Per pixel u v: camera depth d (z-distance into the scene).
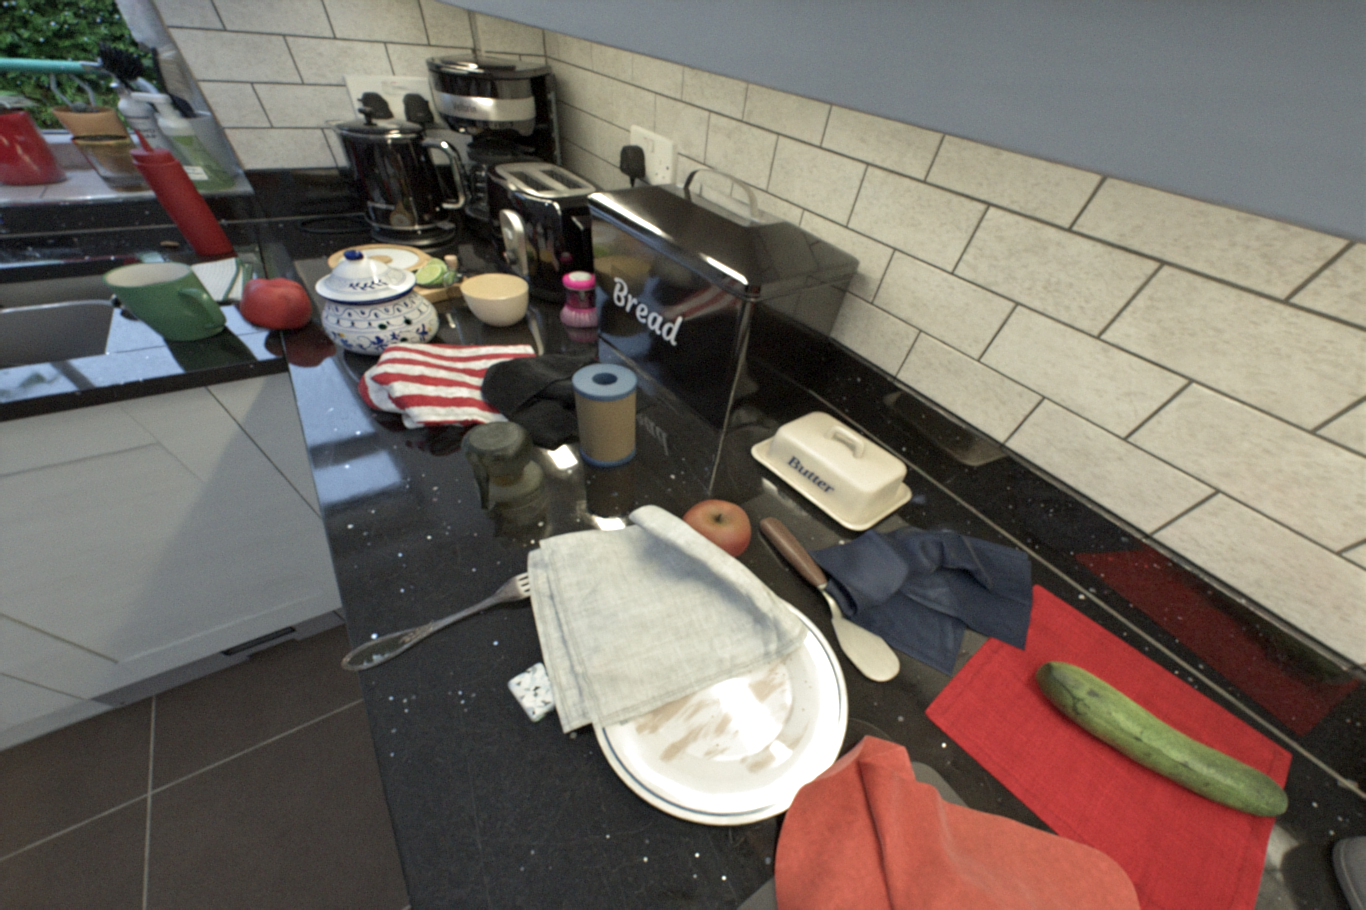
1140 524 0.464
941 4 0.150
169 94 0.899
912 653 0.449
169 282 0.631
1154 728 0.380
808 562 0.494
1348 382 0.329
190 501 0.796
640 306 0.668
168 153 0.781
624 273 0.663
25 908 0.847
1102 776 0.388
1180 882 0.343
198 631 0.994
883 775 0.352
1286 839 0.369
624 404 0.526
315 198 1.039
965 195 0.479
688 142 0.777
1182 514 0.435
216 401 0.705
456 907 0.298
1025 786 0.378
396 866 0.934
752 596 0.424
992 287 0.490
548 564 0.457
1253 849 0.362
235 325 0.729
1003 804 0.368
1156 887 0.339
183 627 0.968
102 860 0.900
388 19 0.917
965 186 0.475
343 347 0.686
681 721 0.383
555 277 0.833
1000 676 0.441
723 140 0.713
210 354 0.672
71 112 0.901
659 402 0.693
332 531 0.485
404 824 0.325
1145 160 0.127
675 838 0.333
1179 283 0.378
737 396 0.612
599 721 0.365
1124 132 0.128
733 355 0.560
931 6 0.152
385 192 0.913
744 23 0.210
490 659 0.409
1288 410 0.357
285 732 1.076
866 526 0.543
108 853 0.908
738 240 0.521
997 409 0.534
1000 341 0.504
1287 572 0.392
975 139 0.157
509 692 0.391
